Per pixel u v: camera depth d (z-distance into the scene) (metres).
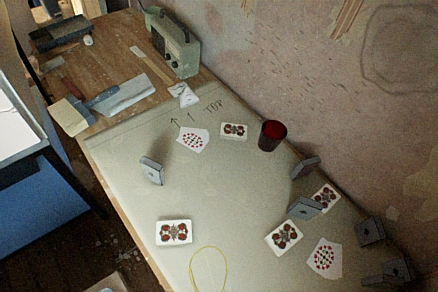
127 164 0.693
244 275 0.556
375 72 0.477
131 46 1.010
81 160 1.576
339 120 0.612
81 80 0.871
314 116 0.673
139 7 1.177
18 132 0.711
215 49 0.885
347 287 0.553
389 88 0.469
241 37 0.748
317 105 0.646
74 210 1.161
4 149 0.673
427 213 0.514
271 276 0.559
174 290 0.526
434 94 0.399
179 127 0.785
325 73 0.578
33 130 0.657
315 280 0.559
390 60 0.440
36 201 1.164
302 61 0.615
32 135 0.710
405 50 0.407
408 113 0.459
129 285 1.198
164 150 0.731
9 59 0.651
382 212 0.630
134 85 0.872
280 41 0.638
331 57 0.543
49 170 1.267
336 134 0.641
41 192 1.193
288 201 0.672
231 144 0.765
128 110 0.807
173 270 0.549
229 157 0.737
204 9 0.818
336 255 0.595
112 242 1.310
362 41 0.467
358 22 0.452
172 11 0.984
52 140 1.375
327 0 0.480
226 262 0.567
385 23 0.412
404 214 0.572
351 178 0.669
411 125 0.465
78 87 0.850
